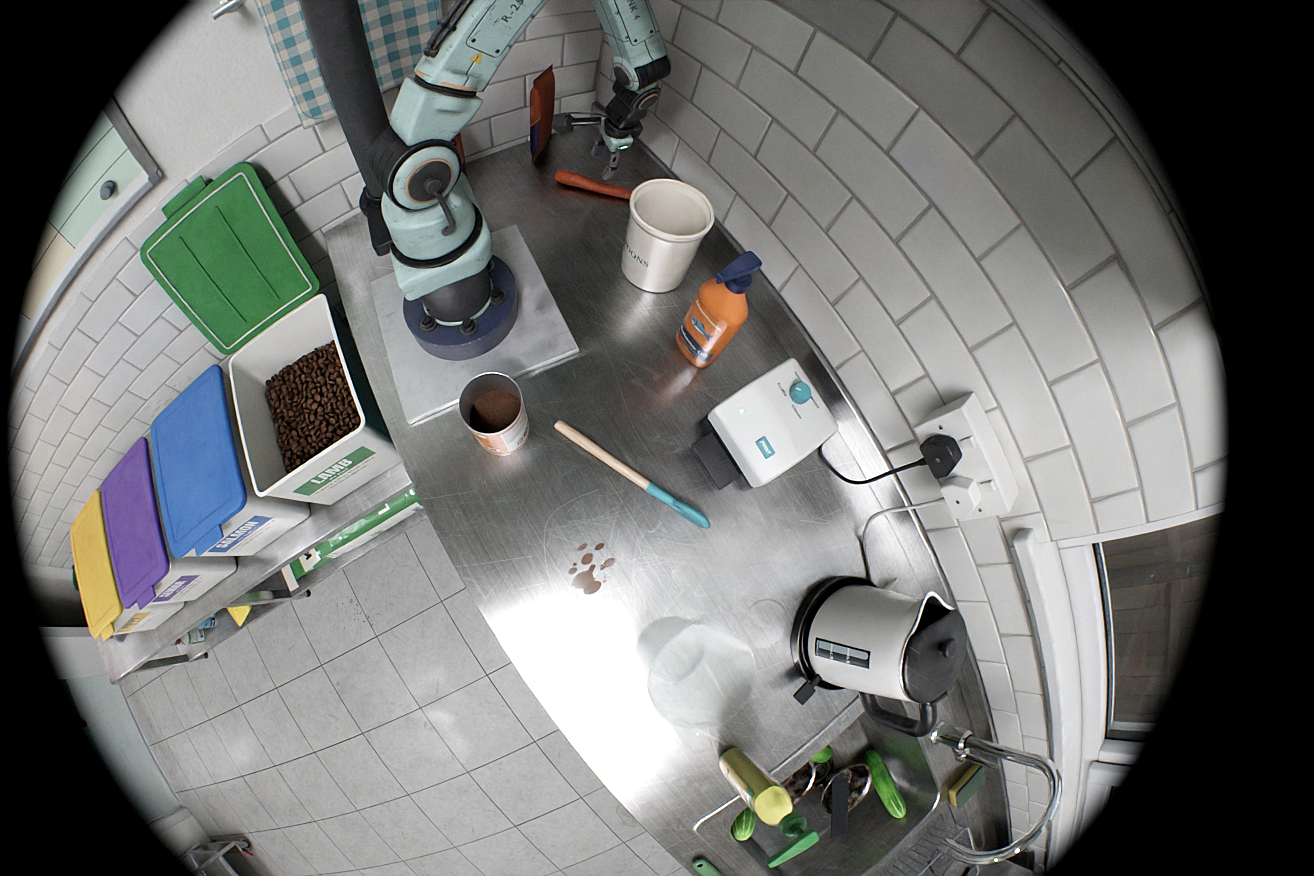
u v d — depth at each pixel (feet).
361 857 3.022
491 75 0.877
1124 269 0.479
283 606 3.947
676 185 1.834
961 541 1.583
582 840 3.655
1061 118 0.424
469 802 3.642
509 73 1.808
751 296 2.202
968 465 1.263
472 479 1.815
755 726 1.661
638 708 1.639
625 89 1.322
